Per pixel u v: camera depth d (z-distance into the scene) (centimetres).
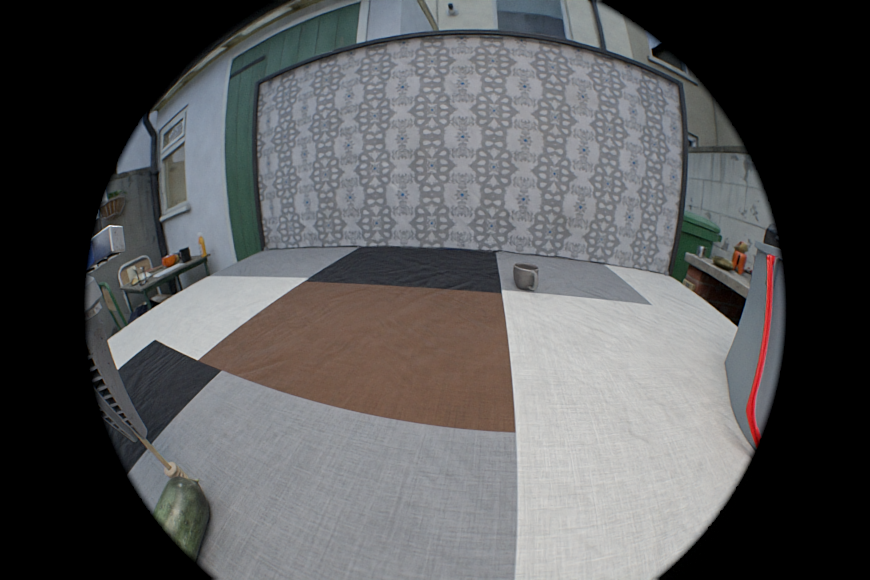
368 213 96.4
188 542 7.8
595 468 20.3
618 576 9.2
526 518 16.8
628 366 34.5
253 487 17.5
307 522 15.7
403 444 25.0
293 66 66.5
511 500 18.7
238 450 21.0
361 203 94.9
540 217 87.0
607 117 63.5
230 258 132.5
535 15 203.3
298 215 101.7
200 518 10.7
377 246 102.9
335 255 92.5
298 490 18.6
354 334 44.3
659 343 39.5
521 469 21.7
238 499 15.7
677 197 68.2
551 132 71.8
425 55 64.5
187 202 120.9
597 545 12.7
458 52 62.5
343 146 86.0
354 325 47.0
